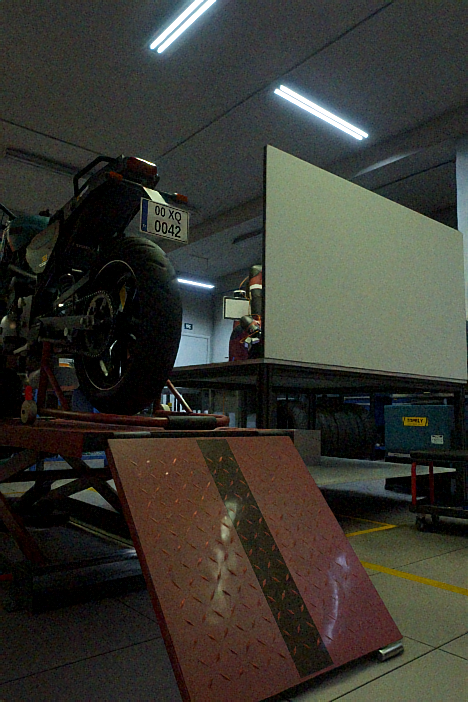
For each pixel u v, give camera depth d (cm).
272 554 123.3
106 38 394.0
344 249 263.3
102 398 176.7
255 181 630.5
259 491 136.3
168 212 169.9
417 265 304.6
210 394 558.5
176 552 110.2
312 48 400.6
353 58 410.9
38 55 414.3
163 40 389.0
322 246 252.8
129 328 181.1
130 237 178.7
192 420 147.4
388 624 126.5
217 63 419.8
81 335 183.3
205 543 115.6
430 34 383.7
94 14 370.5
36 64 425.1
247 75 433.9
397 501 348.0
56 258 194.9
